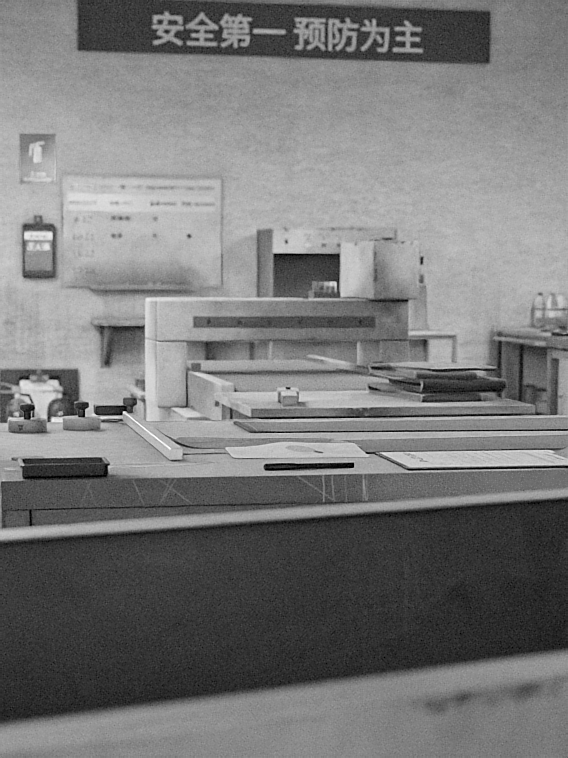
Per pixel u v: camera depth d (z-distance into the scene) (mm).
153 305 5812
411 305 9268
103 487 2275
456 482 2377
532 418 3221
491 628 1517
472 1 9557
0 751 697
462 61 9542
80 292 9210
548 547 1543
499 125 9638
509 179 9671
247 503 2317
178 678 1365
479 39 9554
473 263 9660
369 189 9505
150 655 1352
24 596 1296
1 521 2251
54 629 1310
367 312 5880
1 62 9043
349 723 780
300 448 2611
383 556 1455
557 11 9664
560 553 1551
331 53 9384
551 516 1543
